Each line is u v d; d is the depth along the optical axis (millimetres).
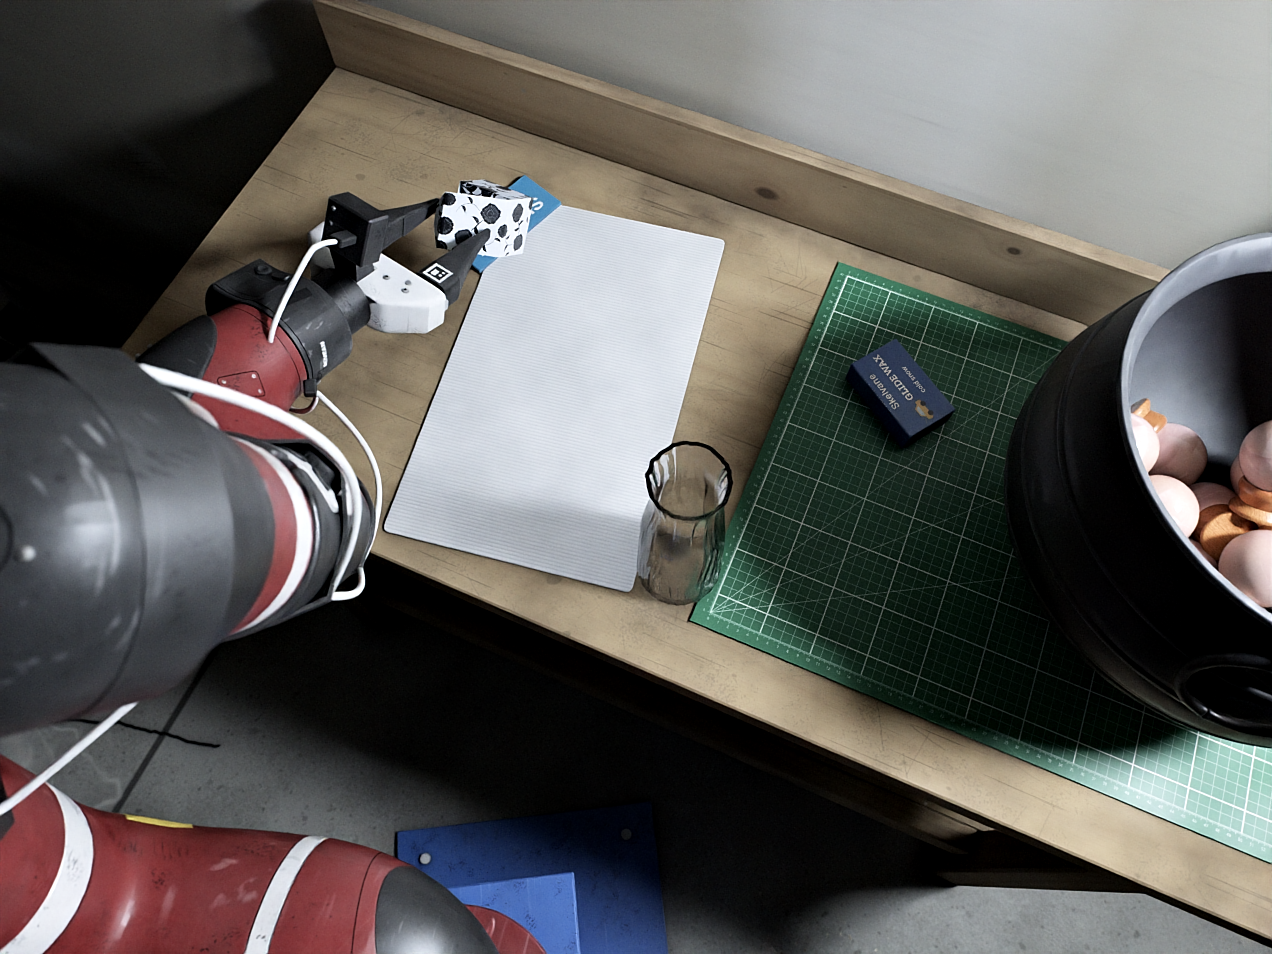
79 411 242
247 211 1049
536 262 1022
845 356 978
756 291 1014
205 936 504
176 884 521
